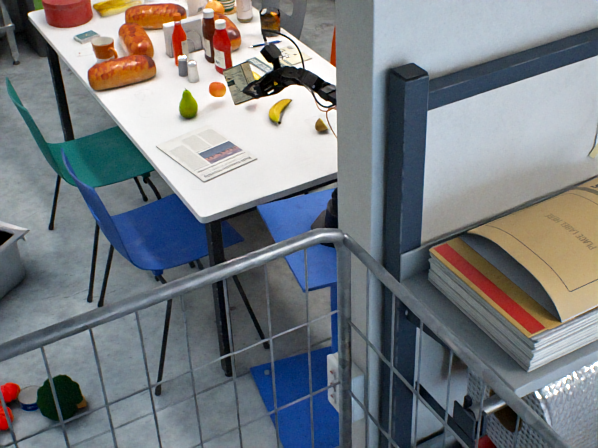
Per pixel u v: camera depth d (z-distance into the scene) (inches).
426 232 60.30
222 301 123.99
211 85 133.49
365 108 53.43
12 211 166.33
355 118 54.84
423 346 66.25
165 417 126.59
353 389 65.64
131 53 145.55
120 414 127.26
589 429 60.49
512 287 53.33
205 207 114.94
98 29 157.15
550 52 55.29
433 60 53.20
